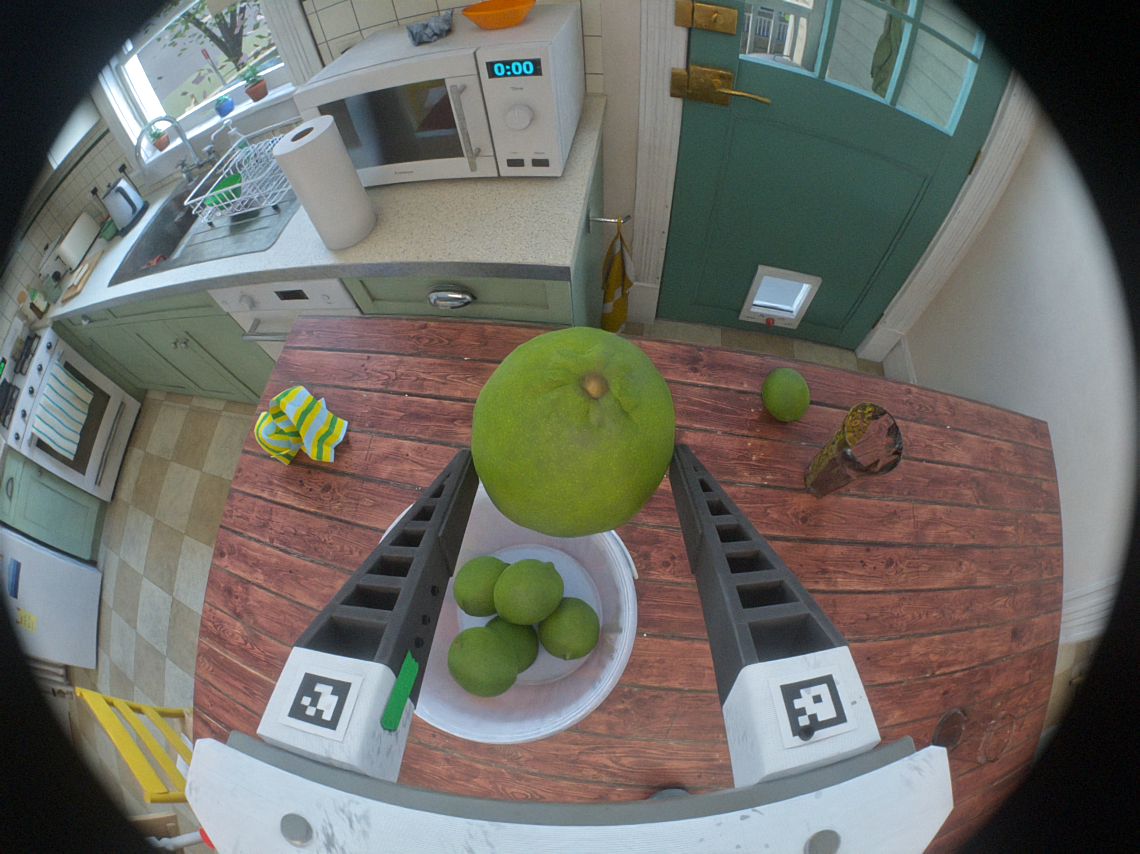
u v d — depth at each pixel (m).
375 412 0.602
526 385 0.112
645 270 1.427
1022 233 0.624
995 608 0.400
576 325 0.891
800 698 0.059
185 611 1.320
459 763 0.413
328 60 0.773
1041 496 0.449
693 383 0.584
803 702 0.058
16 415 0.794
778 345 1.609
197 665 0.457
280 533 0.539
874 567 0.464
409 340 0.646
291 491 0.563
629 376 0.113
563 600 0.441
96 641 1.220
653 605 0.478
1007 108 0.411
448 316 0.864
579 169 0.740
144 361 1.352
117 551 1.435
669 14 0.628
